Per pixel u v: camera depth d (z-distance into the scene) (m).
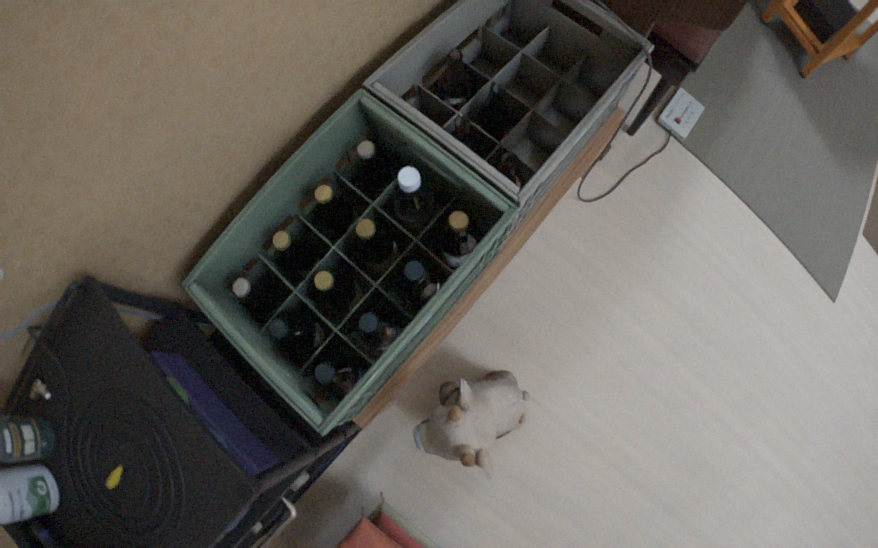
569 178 0.910
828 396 1.083
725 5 0.557
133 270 0.585
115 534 0.388
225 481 0.406
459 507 1.062
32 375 0.426
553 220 1.205
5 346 0.403
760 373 1.109
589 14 0.744
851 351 1.108
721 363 1.119
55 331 0.438
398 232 0.825
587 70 0.895
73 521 0.388
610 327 1.147
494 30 0.912
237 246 0.692
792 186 1.217
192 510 0.399
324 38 0.609
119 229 0.510
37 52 0.259
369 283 0.864
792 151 1.243
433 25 0.720
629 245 1.189
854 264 1.167
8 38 0.221
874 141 1.262
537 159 0.910
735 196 1.216
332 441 0.731
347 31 0.639
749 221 1.200
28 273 0.394
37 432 0.373
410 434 1.101
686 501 1.045
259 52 0.525
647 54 0.701
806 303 1.146
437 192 0.834
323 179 0.920
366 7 0.629
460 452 0.632
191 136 0.527
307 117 0.723
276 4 0.484
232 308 0.740
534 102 0.937
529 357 1.136
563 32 0.846
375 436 1.101
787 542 0.991
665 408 1.101
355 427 0.923
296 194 0.743
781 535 0.999
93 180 0.422
